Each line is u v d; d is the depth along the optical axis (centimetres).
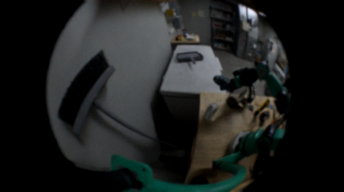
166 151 100.1
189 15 202.1
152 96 73.0
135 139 49.0
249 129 24.6
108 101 30.3
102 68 21.8
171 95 61.3
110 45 26.5
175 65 75.5
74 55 10.8
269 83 7.2
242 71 15.9
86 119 18.1
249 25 87.1
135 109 50.6
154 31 62.1
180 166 73.7
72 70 11.6
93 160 13.8
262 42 117.5
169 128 123.0
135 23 37.1
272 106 21.3
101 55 19.0
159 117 91.6
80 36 9.9
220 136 29.2
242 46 167.1
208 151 26.5
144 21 44.8
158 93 85.2
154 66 71.9
